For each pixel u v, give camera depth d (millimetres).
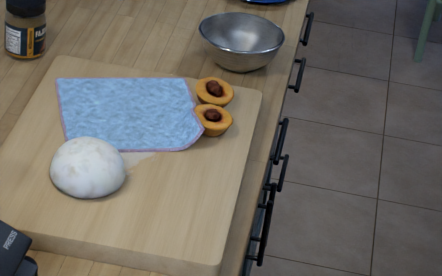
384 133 3731
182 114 1853
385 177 3509
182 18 2239
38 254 1577
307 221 3267
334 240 3206
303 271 3072
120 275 1559
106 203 1641
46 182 1667
